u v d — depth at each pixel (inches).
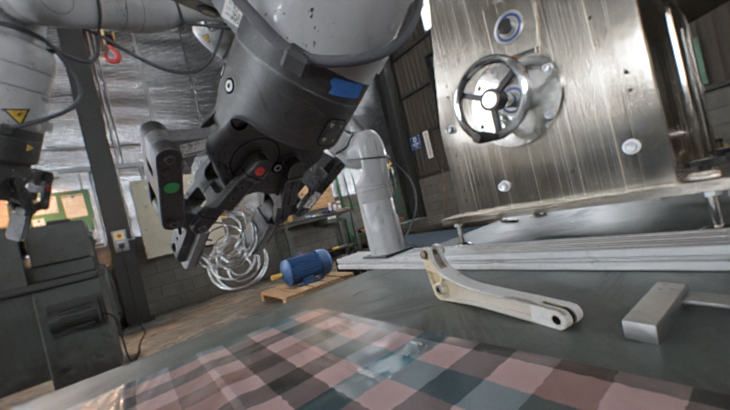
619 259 17.46
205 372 16.83
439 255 20.16
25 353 91.93
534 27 25.11
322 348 16.44
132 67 197.28
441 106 33.66
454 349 13.12
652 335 10.39
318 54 5.84
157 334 138.15
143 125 6.46
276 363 15.93
